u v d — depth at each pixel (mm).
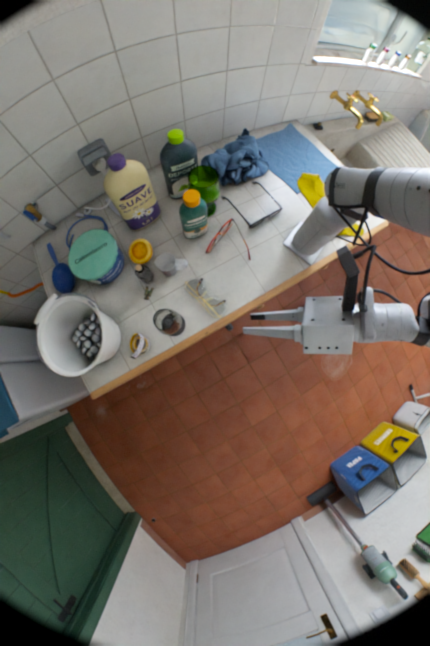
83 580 587
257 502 1371
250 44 367
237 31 316
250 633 453
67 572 564
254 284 666
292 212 700
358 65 475
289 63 462
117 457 1416
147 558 1022
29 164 427
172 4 203
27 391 820
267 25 306
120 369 631
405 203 205
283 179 717
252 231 689
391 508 898
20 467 847
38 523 685
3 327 854
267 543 1213
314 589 635
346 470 1220
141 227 673
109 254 578
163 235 685
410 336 312
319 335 366
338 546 874
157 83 414
